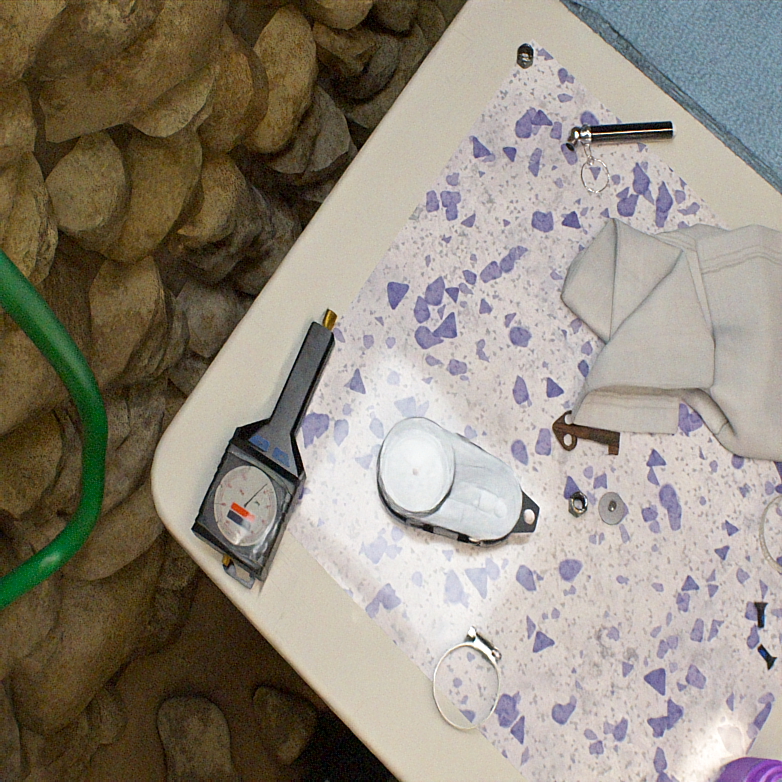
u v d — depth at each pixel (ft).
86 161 3.468
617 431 3.072
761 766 2.696
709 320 3.127
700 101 3.207
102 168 3.466
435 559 2.996
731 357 3.025
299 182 4.567
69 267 3.697
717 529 3.019
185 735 5.555
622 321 3.082
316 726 5.745
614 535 3.013
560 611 2.971
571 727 2.909
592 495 3.035
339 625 2.961
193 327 4.479
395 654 2.947
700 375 3.021
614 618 2.968
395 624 2.960
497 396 3.088
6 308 2.234
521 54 3.260
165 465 3.043
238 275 4.720
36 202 3.211
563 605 2.974
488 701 2.921
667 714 2.916
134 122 3.515
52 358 2.522
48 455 3.939
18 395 3.498
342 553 2.997
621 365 3.015
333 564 2.990
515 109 3.264
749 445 2.989
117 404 4.238
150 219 3.708
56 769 5.228
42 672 4.586
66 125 3.315
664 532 3.016
